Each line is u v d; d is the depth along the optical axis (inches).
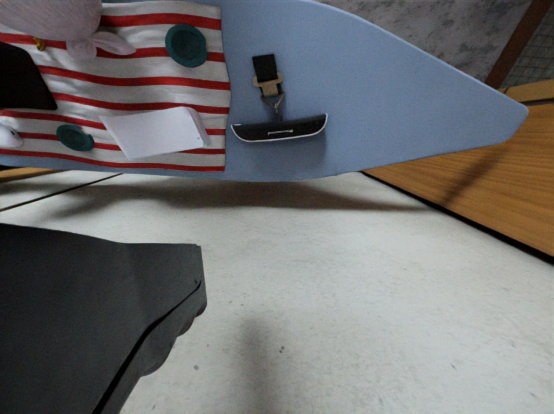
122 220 13.57
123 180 22.96
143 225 13.10
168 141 11.71
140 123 10.92
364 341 6.57
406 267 10.60
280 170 14.35
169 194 19.35
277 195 21.35
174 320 2.26
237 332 6.58
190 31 9.93
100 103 12.05
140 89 11.60
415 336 6.86
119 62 10.90
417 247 12.71
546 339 7.08
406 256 11.62
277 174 14.53
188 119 11.19
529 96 30.08
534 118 12.97
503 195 14.23
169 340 2.08
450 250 12.62
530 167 12.90
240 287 8.48
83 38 9.34
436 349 6.48
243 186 23.90
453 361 6.15
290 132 11.86
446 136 12.86
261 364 5.72
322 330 6.85
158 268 2.08
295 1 9.49
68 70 11.14
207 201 18.19
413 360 6.10
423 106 11.91
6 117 12.57
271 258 10.58
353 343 6.48
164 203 17.03
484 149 15.87
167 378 5.26
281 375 5.49
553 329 7.50
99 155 13.86
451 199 18.29
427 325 7.31
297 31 10.10
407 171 24.73
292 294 8.30
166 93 11.70
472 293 9.06
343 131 12.78
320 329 6.88
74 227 12.28
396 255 11.66
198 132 11.59
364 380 5.51
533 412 5.08
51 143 13.45
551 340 7.06
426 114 12.15
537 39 34.37
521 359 6.35
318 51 10.53
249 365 5.68
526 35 33.99
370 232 14.32
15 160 14.21
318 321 7.17
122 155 13.84
